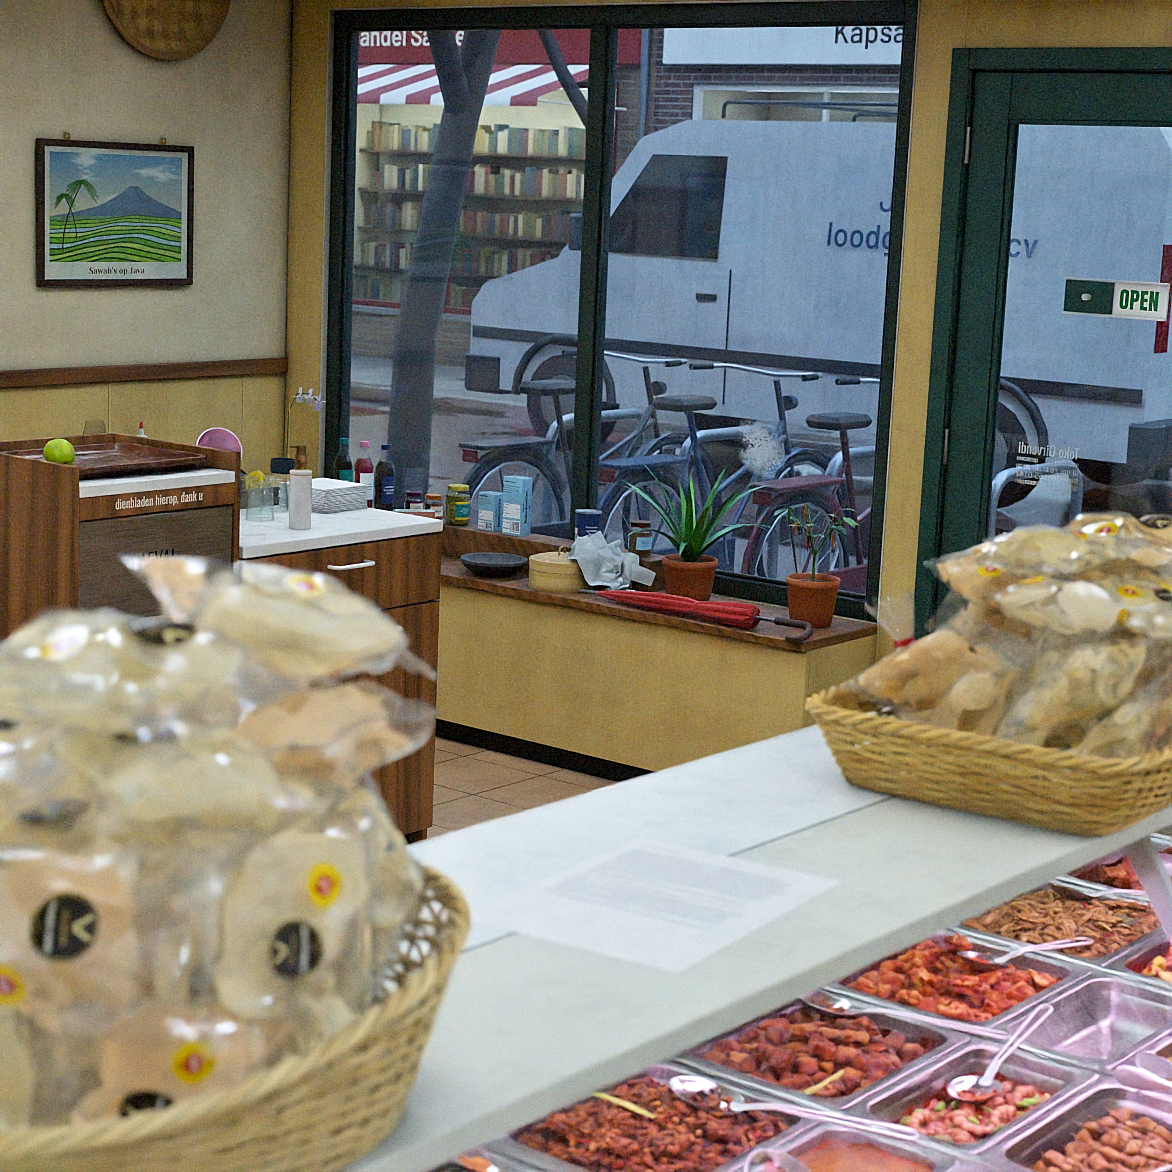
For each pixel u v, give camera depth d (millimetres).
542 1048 1585
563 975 1732
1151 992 3065
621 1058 1585
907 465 6462
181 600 1477
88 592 4915
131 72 7299
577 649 6822
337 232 7820
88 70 7163
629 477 8602
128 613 5015
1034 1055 2808
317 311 7891
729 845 2095
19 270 7065
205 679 1244
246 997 1305
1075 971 3121
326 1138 1404
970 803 2238
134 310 7451
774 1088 2661
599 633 6760
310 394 7717
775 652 6364
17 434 7146
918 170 6332
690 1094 2607
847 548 8523
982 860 2082
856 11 6428
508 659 7002
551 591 6884
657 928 1851
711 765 2383
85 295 7283
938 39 6247
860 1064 2756
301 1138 1319
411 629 5759
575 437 7254
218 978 1296
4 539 5005
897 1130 2556
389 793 5784
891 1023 2925
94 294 7311
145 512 5004
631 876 1987
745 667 6435
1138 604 2283
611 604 6726
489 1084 1518
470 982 1709
